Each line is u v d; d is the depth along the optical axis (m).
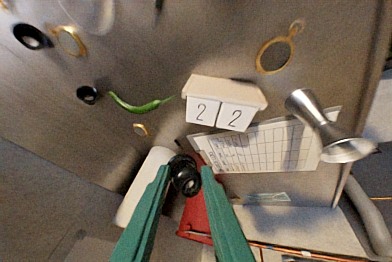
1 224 0.201
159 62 0.211
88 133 0.345
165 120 0.312
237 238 0.057
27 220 0.226
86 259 0.275
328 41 0.145
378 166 0.456
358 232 0.385
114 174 0.370
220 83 0.189
